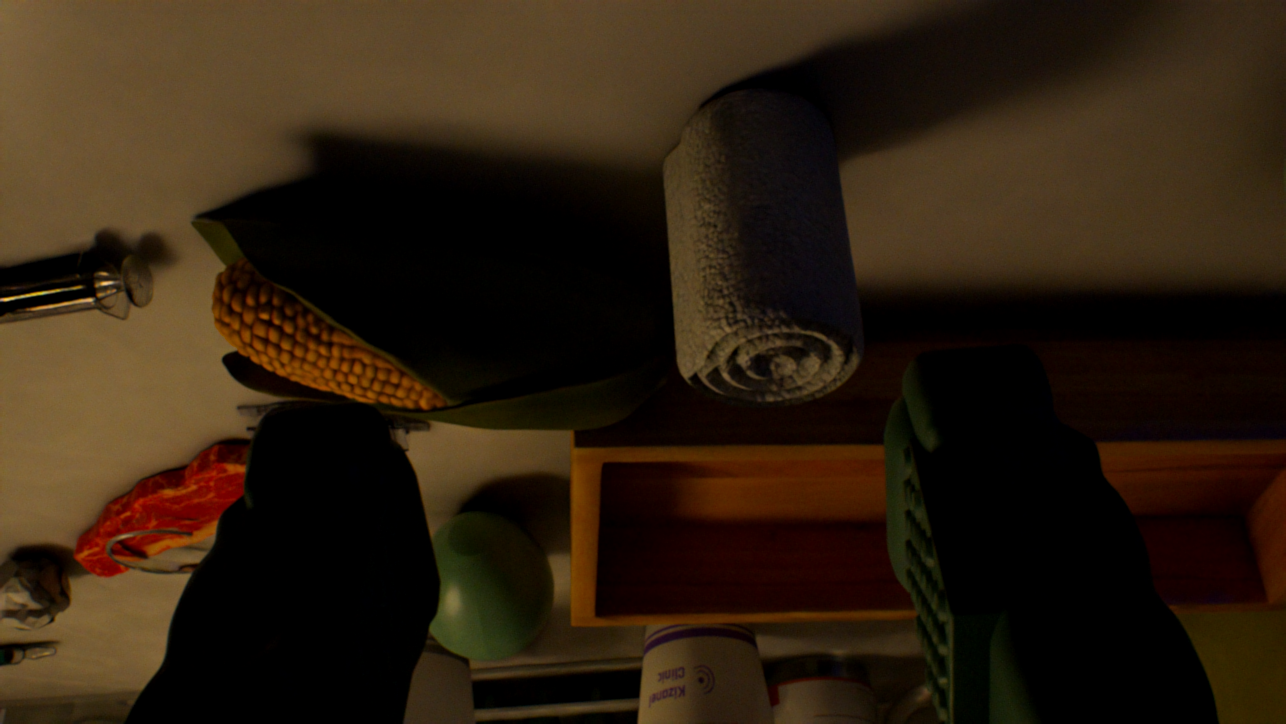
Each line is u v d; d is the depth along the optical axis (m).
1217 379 0.483
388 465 0.159
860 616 0.584
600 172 0.420
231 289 0.404
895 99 0.399
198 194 0.422
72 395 0.513
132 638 0.707
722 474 0.562
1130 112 0.407
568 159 0.415
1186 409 0.476
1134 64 0.391
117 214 0.428
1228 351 0.490
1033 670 0.122
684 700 0.650
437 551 0.569
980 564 0.133
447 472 0.574
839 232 0.371
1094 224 0.451
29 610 0.611
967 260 0.465
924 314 0.491
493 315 0.408
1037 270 0.471
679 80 0.389
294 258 0.399
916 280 0.473
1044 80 0.395
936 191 0.434
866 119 0.405
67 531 0.605
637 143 0.410
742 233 0.361
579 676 0.766
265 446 0.155
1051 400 0.151
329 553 0.147
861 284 0.474
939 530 0.139
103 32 0.366
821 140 0.386
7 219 0.428
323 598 0.140
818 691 0.748
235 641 0.139
